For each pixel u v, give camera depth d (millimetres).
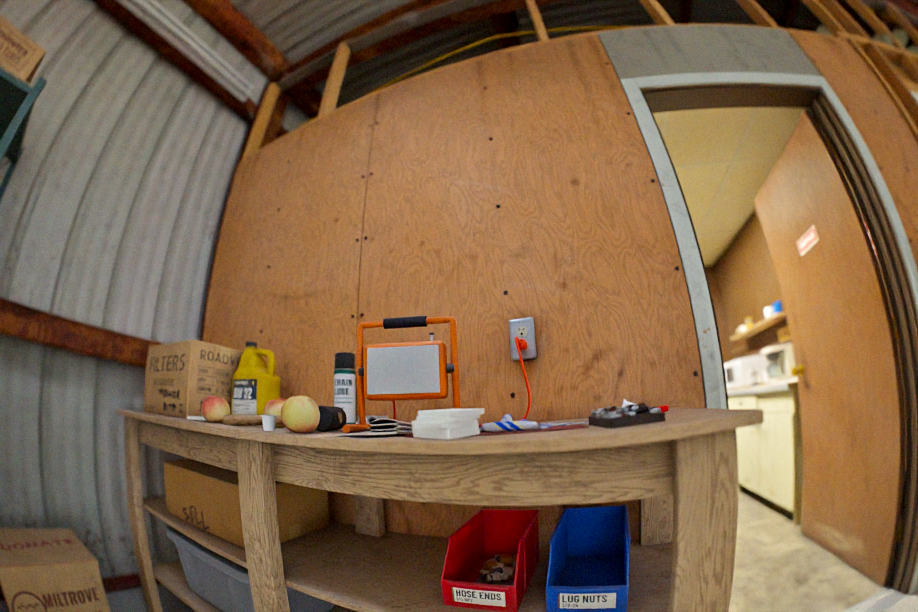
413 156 1331
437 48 2539
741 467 2220
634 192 1008
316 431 727
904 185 618
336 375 1003
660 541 697
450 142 1288
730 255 3236
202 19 1541
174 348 978
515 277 1074
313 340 1279
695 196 2402
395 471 560
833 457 1034
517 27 2385
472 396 1032
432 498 529
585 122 1120
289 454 641
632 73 1106
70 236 975
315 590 559
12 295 661
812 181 1067
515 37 2479
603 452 466
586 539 717
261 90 2225
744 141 1719
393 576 665
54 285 888
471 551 702
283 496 850
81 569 460
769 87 916
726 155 1883
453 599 537
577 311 989
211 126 1832
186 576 757
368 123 1485
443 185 1245
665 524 705
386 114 1460
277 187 1608
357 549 820
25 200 695
